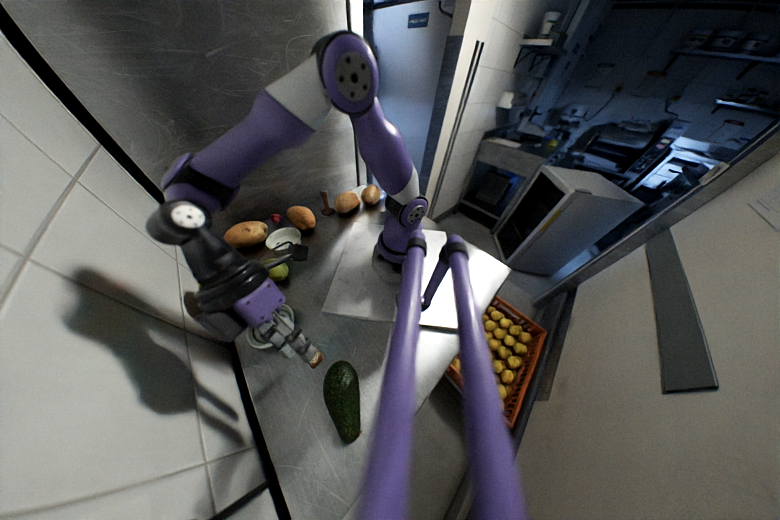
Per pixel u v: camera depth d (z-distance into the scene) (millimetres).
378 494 56
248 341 346
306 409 298
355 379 319
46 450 98
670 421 359
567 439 526
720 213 574
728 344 357
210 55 370
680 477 293
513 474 62
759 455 235
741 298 386
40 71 269
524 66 1475
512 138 1820
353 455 264
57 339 134
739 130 2024
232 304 173
